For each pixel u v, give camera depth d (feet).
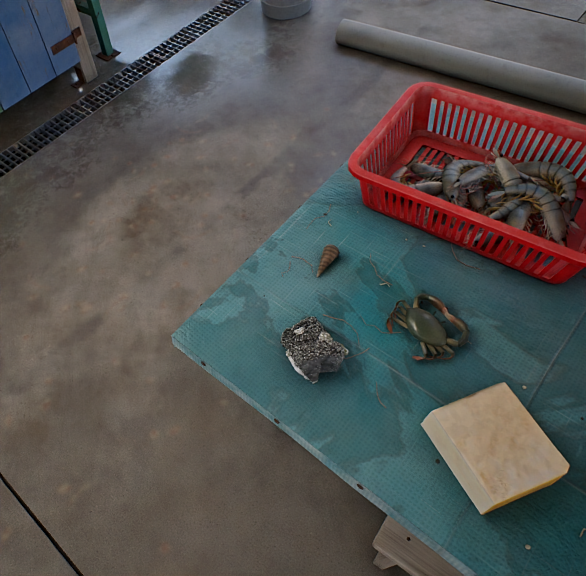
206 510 3.487
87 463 3.779
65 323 4.541
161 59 6.908
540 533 1.814
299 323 2.331
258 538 3.347
